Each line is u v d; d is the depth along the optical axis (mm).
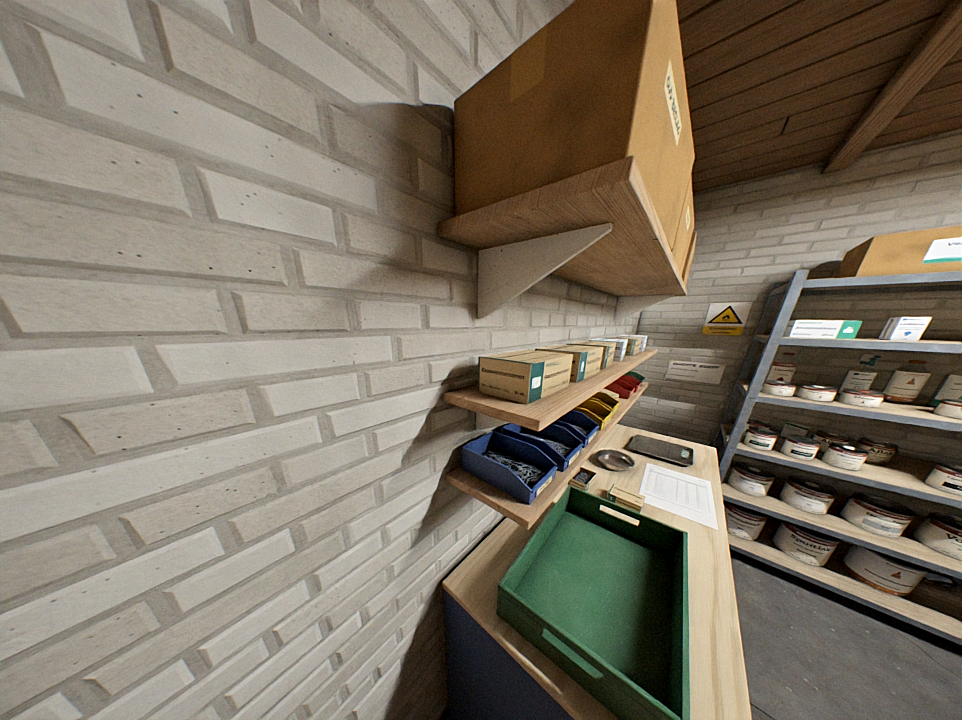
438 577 594
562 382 489
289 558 326
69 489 189
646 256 475
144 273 194
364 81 270
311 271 273
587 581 587
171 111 186
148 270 194
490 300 461
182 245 204
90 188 169
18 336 163
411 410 419
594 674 403
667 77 260
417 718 669
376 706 530
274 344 264
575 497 790
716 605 547
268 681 339
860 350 1232
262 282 246
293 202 249
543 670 441
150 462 216
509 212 297
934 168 1017
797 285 1028
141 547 225
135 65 173
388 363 371
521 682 479
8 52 144
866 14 615
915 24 635
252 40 208
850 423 1304
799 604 1189
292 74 230
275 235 246
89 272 177
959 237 836
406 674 587
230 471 261
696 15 622
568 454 579
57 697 209
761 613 1150
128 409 202
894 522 1074
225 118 205
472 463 508
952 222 1020
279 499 301
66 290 171
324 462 331
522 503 440
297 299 268
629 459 1085
